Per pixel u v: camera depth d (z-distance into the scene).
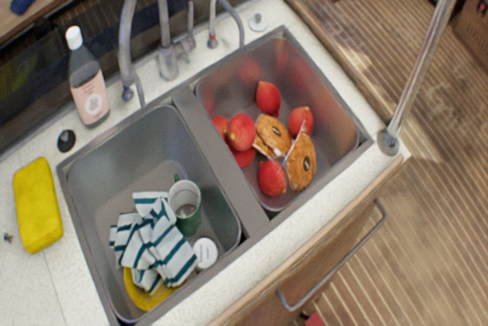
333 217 0.767
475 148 2.034
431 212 1.835
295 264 0.744
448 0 0.571
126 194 0.983
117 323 0.678
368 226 1.791
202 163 0.859
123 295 0.867
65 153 0.833
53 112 0.934
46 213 0.716
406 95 0.755
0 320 0.651
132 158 0.945
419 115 2.110
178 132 0.941
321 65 0.982
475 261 1.716
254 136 0.924
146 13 1.052
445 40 2.439
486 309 1.599
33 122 0.904
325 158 1.055
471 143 2.048
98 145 0.846
